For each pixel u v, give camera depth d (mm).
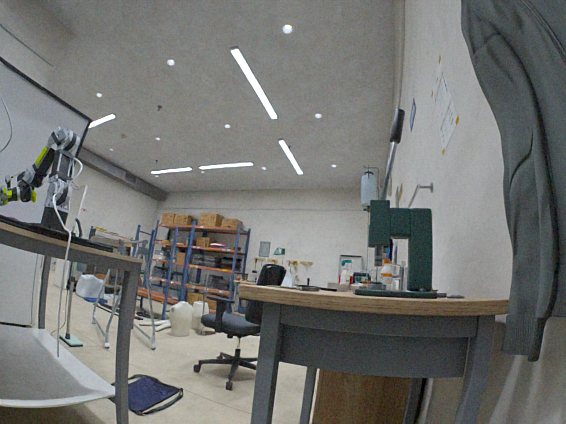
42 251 601
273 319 459
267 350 445
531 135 234
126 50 2079
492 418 281
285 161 4394
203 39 2019
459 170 684
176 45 2079
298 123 3267
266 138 3723
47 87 2436
